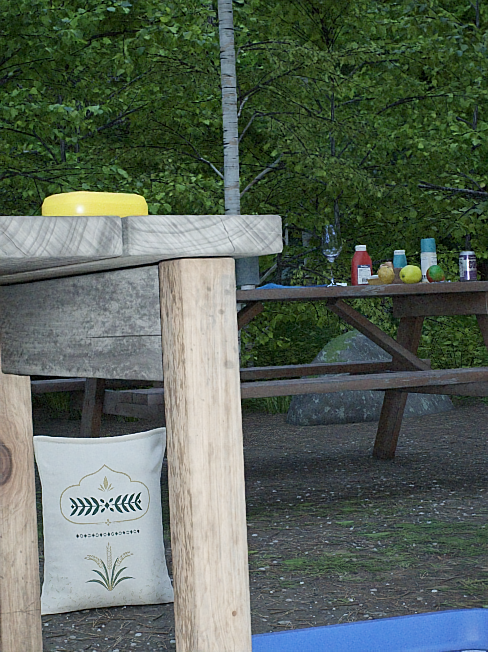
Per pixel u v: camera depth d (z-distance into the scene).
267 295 4.838
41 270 1.111
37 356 1.307
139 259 0.997
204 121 10.452
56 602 3.067
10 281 1.329
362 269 5.626
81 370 1.203
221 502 0.993
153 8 9.379
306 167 9.943
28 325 1.327
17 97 7.877
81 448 3.111
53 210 1.022
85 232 0.923
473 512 4.312
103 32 9.641
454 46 11.582
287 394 4.413
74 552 3.066
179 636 1.013
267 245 0.988
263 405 9.424
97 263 1.030
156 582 3.114
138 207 1.049
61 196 1.019
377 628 1.651
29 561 1.424
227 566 0.994
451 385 5.479
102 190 8.328
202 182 9.202
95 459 3.107
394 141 10.171
